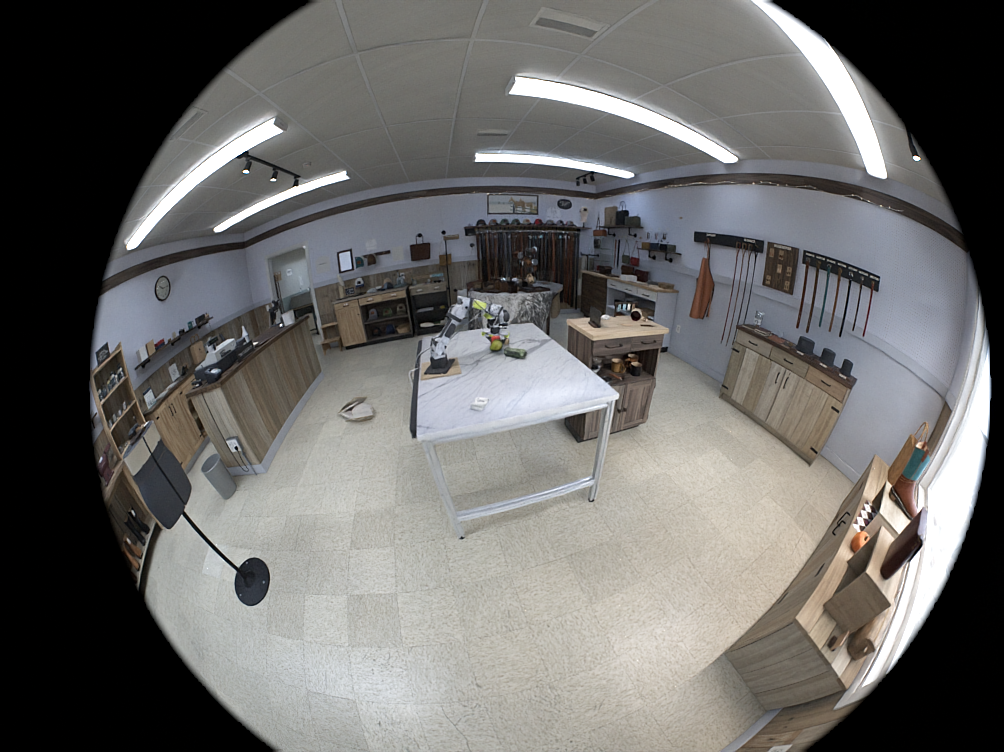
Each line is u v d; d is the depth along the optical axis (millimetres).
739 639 689
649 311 3722
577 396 1203
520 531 1422
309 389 2665
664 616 919
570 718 520
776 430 1949
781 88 397
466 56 715
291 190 1881
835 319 1410
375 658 666
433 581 1108
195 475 1158
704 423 2270
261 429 1596
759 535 1200
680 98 1029
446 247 4057
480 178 3793
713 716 362
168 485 310
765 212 1784
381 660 667
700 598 960
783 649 378
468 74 923
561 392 1233
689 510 1475
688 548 1241
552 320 5126
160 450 312
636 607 988
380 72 643
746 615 792
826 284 1387
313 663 499
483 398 1158
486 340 1844
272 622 575
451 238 3989
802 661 267
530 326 2119
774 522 1248
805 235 1462
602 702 579
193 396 965
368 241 3652
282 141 848
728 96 775
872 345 1076
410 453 1958
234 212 1461
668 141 1886
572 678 700
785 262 1764
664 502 1556
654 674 662
